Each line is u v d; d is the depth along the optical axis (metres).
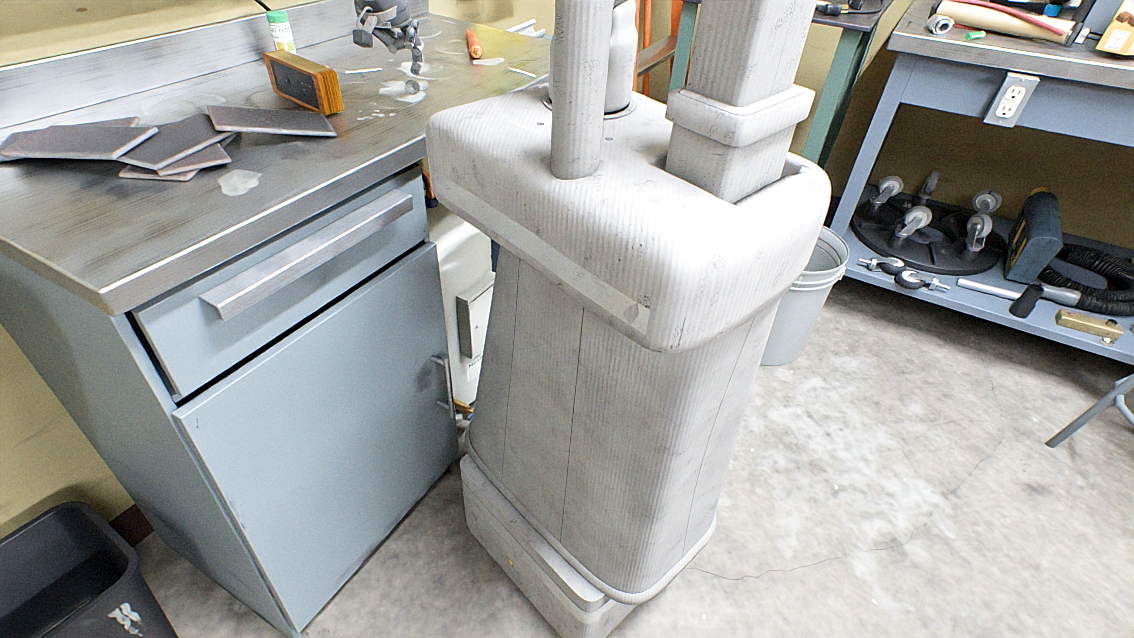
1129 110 1.354
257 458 0.861
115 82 0.915
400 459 1.202
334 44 1.187
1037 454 1.616
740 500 1.457
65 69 0.859
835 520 1.429
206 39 1.004
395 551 1.316
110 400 0.838
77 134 0.766
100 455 1.114
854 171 1.703
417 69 0.957
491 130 0.699
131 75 0.930
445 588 1.259
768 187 0.632
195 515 0.981
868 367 1.843
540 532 1.112
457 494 1.431
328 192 0.768
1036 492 1.522
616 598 1.027
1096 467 1.593
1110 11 1.420
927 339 1.959
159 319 0.662
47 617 1.076
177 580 1.250
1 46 0.839
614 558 0.990
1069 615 1.288
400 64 1.119
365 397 1.028
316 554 1.071
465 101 0.996
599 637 1.161
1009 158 2.123
